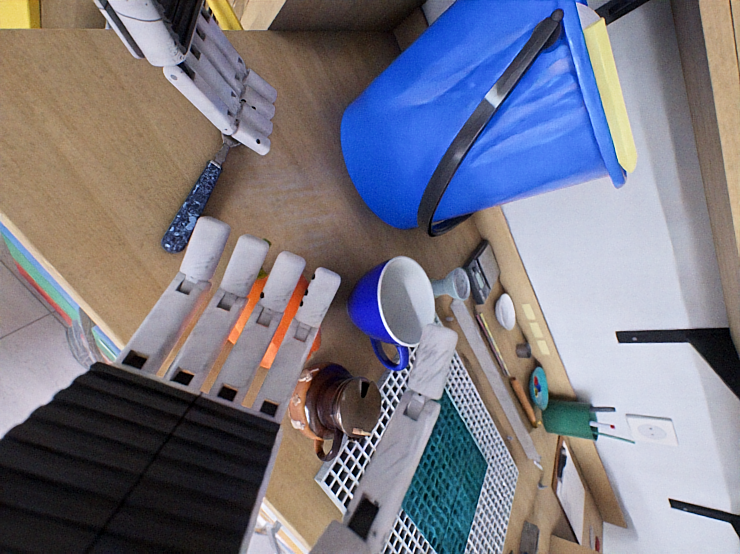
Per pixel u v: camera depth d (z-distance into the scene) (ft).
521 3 0.786
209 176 0.885
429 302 1.204
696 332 1.877
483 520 1.595
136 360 0.437
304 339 0.531
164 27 0.568
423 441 0.397
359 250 1.320
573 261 2.079
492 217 2.125
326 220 1.216
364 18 1.508
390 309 1.278
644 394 2.321
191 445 0.343
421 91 1.026
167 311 0.462
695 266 1.743
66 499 0.262
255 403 0.458
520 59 0.738
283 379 0.481
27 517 0.243
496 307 2.149
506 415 2.049
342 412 0.812
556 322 2.388
